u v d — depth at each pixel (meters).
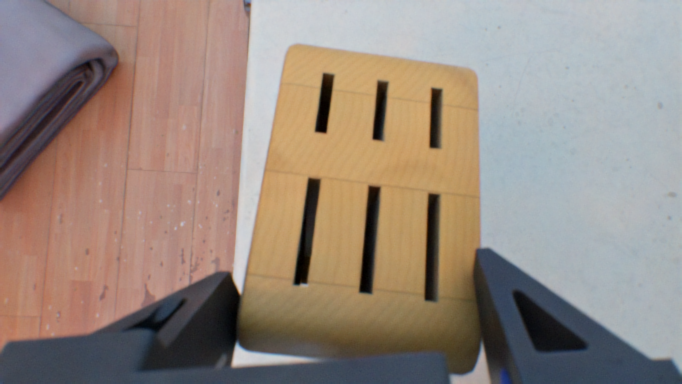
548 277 0.352
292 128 0.144
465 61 0.358
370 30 0.355
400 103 0.152
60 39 1.035
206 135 1.249
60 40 1.034
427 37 0.357
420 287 0.129
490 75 0.358
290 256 0.129
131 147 1.237
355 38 0.354
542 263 0.352
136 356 0.080
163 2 1.263
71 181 1.224
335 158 0.142
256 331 0.123
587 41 0.364
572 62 0.362
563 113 0.360
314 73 0.153
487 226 0.352
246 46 1.268
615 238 0.356
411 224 0.136
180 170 1.240
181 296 0.115
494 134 0.356
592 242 0.355
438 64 0.161
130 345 0.082
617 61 0.364
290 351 0.126
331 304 0.125
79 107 1.223
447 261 0.133
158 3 1.262
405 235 0.135
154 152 1.239
